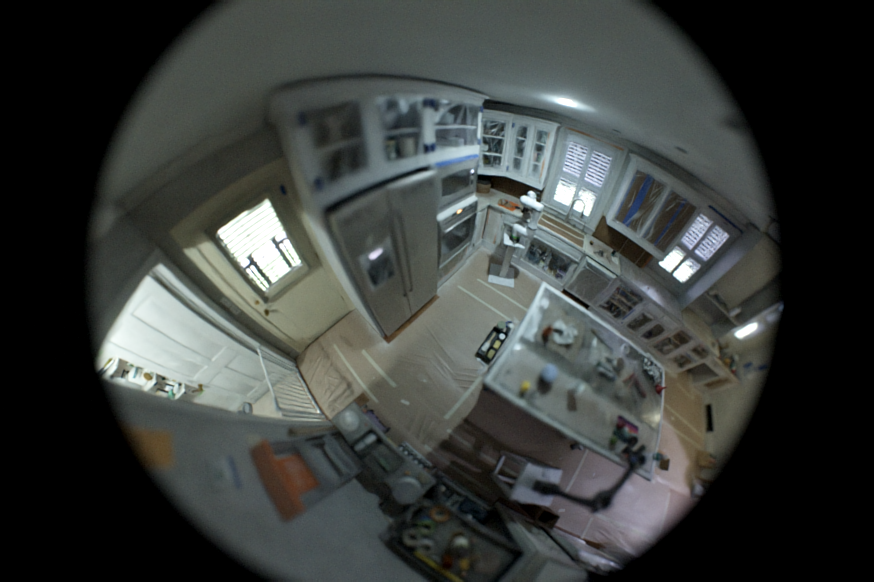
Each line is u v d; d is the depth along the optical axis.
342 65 0.376
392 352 2.082
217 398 0.930
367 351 2.078
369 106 0.729
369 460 0.884
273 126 0.716
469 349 2.093
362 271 1.304
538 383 0.993
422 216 1.508
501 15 0.133
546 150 1.790
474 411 1.579
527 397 0.938
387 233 1.310
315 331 2.080
